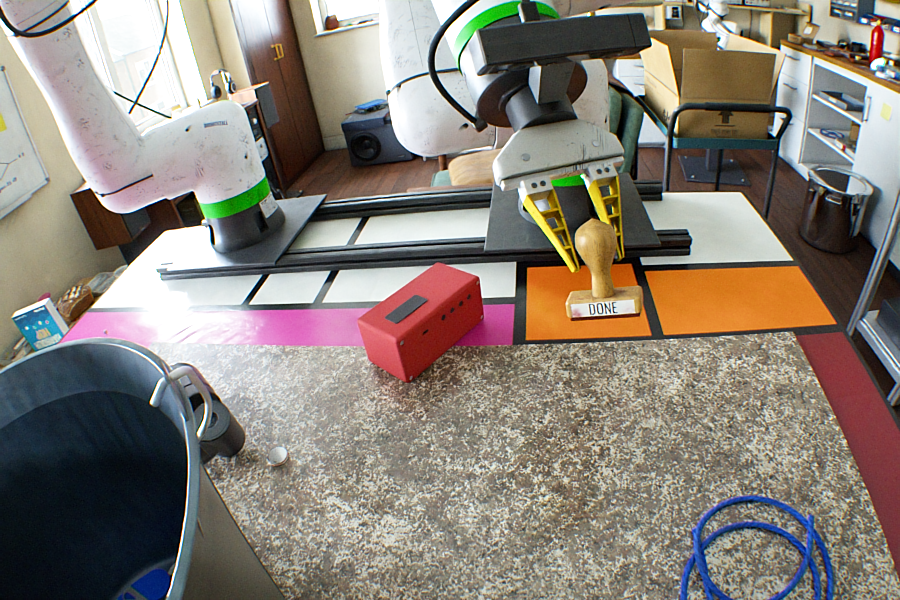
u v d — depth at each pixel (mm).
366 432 478
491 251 668
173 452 287
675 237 634
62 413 281
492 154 1966
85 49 498
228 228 782
